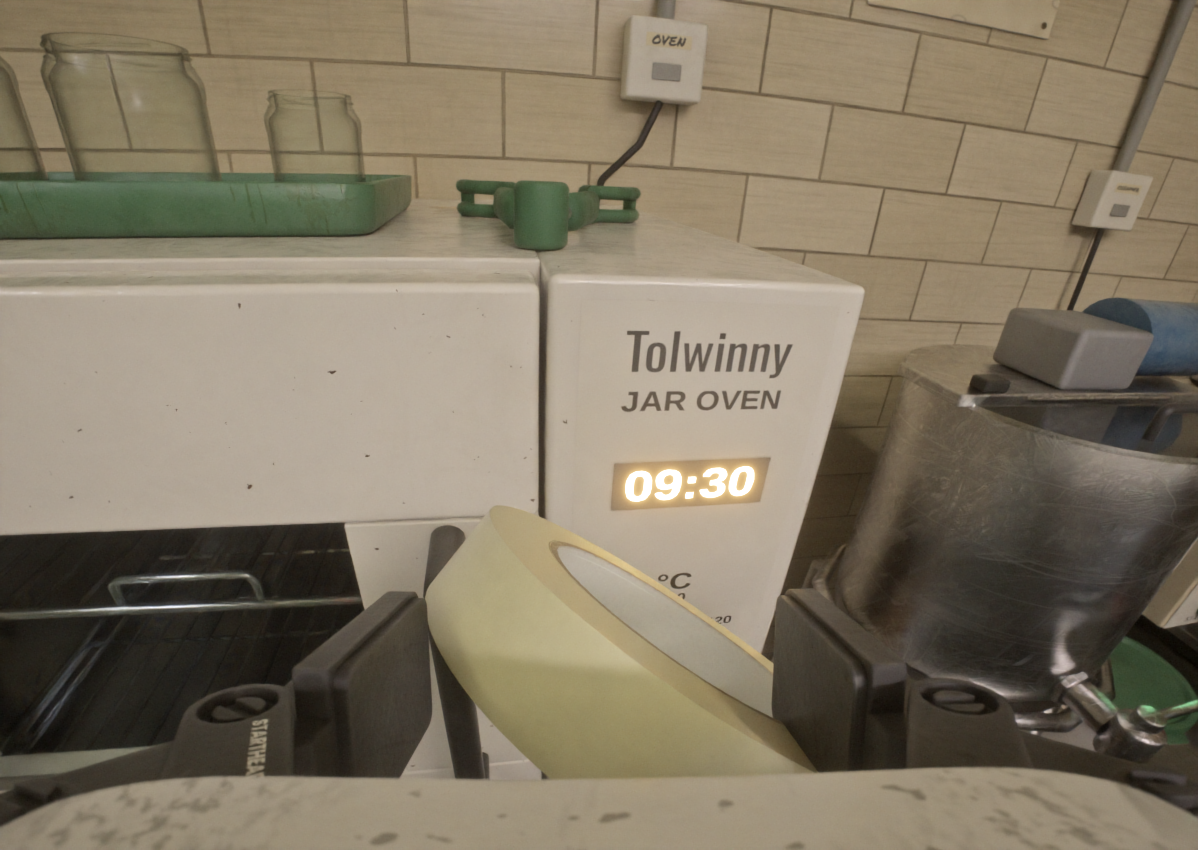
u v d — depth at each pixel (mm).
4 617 297
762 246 753
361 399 223
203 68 544
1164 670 1036
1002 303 867
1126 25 680
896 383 907
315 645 530
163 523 233
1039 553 503
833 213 746
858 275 799
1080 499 468
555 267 228
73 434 207
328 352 211
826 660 87
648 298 223
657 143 665
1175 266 892
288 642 530
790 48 634
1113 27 678
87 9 501
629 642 97
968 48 665
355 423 227
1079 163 768
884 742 71
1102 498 460
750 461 272
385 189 329
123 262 216
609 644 90
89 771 60
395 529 256
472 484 252
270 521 243
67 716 434
